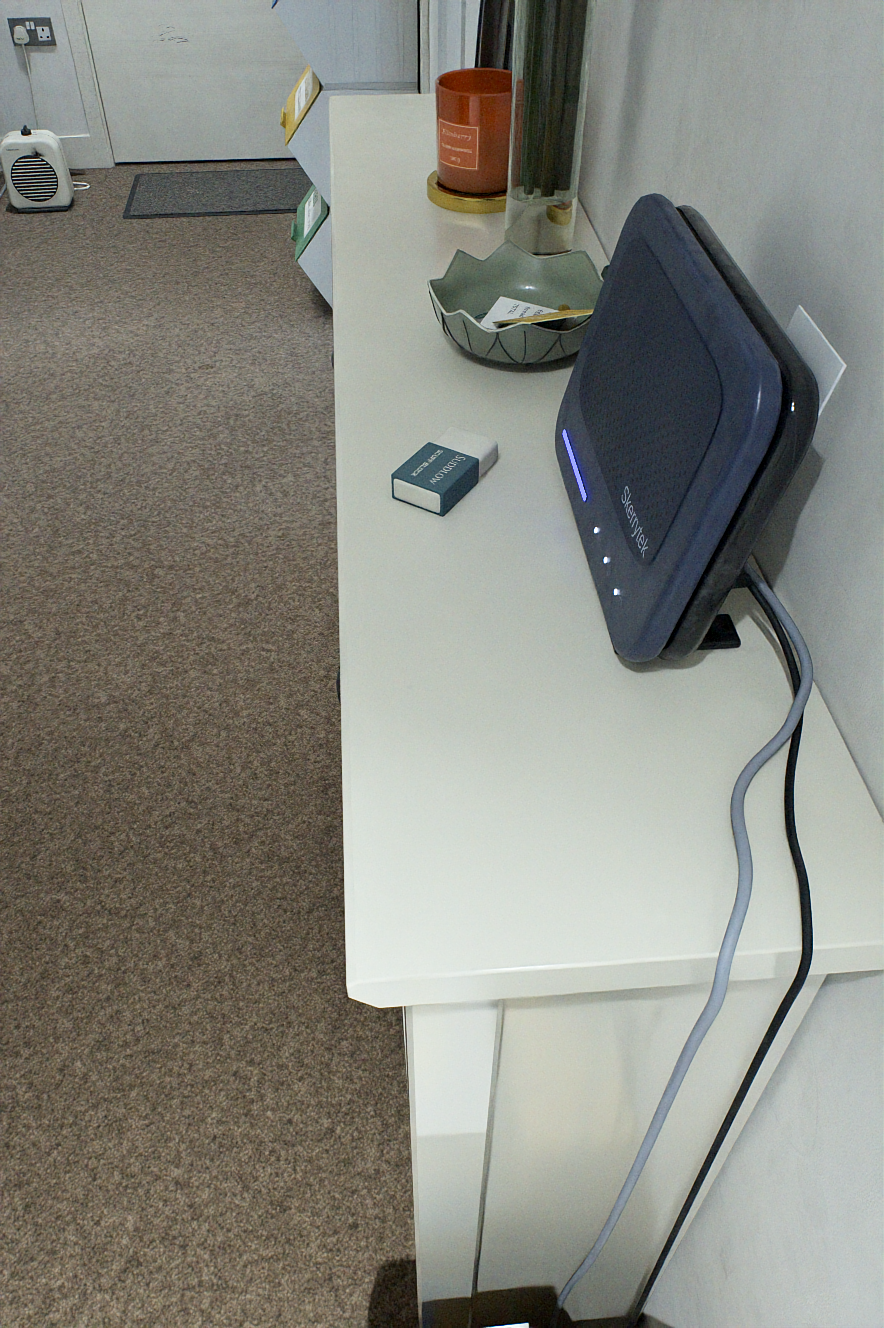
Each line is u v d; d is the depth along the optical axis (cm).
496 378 67.7
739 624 50.2
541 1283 80.0
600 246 83.2
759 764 42.9
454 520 56.4
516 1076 52.4
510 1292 81.1
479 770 43.6
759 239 51.4
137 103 370.5
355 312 74.6
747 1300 62.5
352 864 40.2
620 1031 49.7
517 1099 54.4
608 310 52.7
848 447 43.2
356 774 43.4
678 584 42.2
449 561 53.8
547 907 38.7
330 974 146.4
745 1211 61.9
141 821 165.8
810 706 46.3
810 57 44.7
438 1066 48.9
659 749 44.4
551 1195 65.7
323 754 176.0
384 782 43.1
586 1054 51.2
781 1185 55.7
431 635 49.7
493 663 48.3
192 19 353.6
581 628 50.0
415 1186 60.6
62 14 349.4
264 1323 115.5
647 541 44.7
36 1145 129.4
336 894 156.0
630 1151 61.3
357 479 59.2
